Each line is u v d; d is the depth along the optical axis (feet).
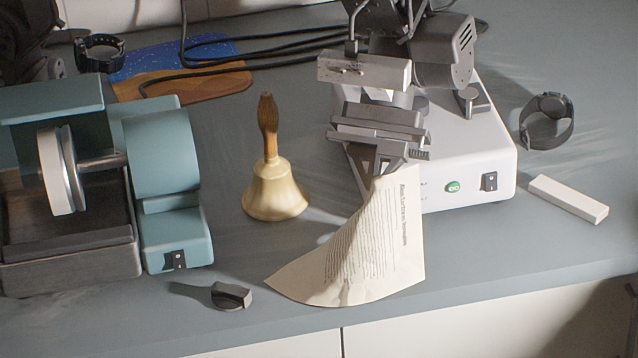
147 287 5.021
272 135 5.098
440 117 5.247
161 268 5.006
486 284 4.975
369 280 4.837
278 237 5.196
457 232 5.173
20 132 5.136
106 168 5.010
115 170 5.255
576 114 5.690
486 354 5.434
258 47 6.163
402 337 5.255
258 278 5.031
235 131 5.704
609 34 6.119
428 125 5.213
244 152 5.595
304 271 4.976
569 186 5.345
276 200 5.242
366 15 4.522
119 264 4.947
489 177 5.114
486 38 6.138
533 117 5.687
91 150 5.265
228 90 5.917
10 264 4.840
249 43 6.191
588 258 5.034
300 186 5.346
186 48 6.156
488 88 5.853
